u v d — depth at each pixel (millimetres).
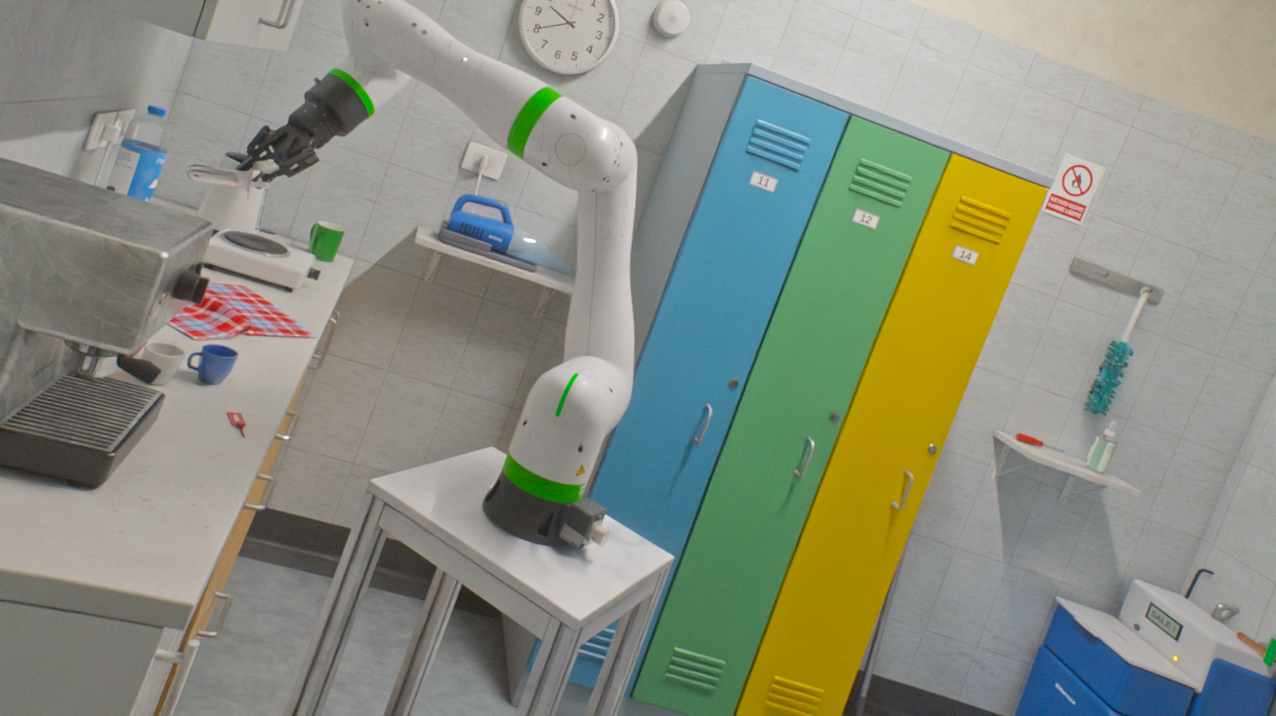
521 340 2911
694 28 2856
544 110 1452
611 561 1468
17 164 1268
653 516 2518
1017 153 3074
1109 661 3041
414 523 1401
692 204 2456
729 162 2413
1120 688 2993
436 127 2780
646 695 2585
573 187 1475
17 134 1732
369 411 2870
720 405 2503
